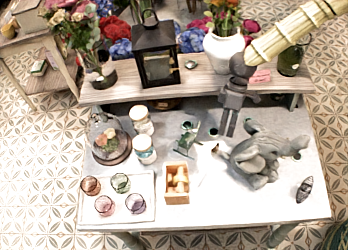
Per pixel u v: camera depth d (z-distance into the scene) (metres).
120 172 1.111
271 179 1.016
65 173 1.985
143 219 1.004
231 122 0.965
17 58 2.611
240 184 1.052
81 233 1.800
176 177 0.997
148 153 1.066
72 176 1.970
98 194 1.073
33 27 1.481
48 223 1.844
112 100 1.061
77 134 2.110
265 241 1.690
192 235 1.743
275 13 2.537
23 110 2.279
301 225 1.707
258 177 1.000
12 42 1.513
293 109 1.145
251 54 0.808
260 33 2.411
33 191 1.950
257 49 0.788
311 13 0.671
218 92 1.038
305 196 1.005
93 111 1.244
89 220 1.034
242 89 0.894
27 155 2.081
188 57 1.112
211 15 0.873
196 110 1.197
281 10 2.558
